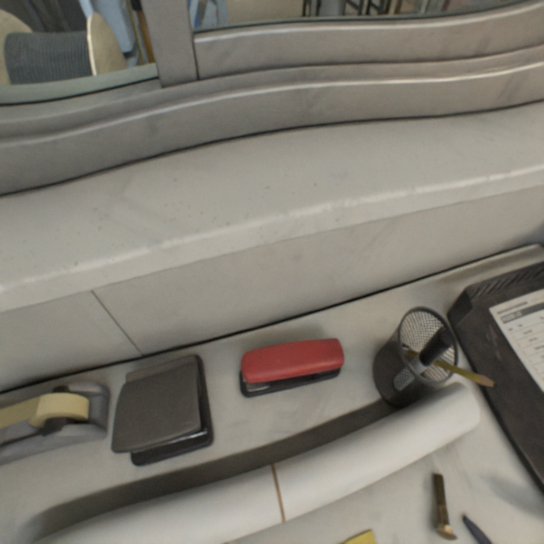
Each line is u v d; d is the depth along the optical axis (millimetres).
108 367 378
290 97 191
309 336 407
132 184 180
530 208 416
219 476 316
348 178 183
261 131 205
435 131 219
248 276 338
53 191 180
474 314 417
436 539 280
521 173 198
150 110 172
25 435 309
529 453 319
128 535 243
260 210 167
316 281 388
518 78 224
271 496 265
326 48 182
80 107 179
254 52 173
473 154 205
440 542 279
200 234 159
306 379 368
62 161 173
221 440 336
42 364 352
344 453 286
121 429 275
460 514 291
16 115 174
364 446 289
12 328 283
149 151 190
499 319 411
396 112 220
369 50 189
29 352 324
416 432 292
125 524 250
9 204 173
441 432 294
